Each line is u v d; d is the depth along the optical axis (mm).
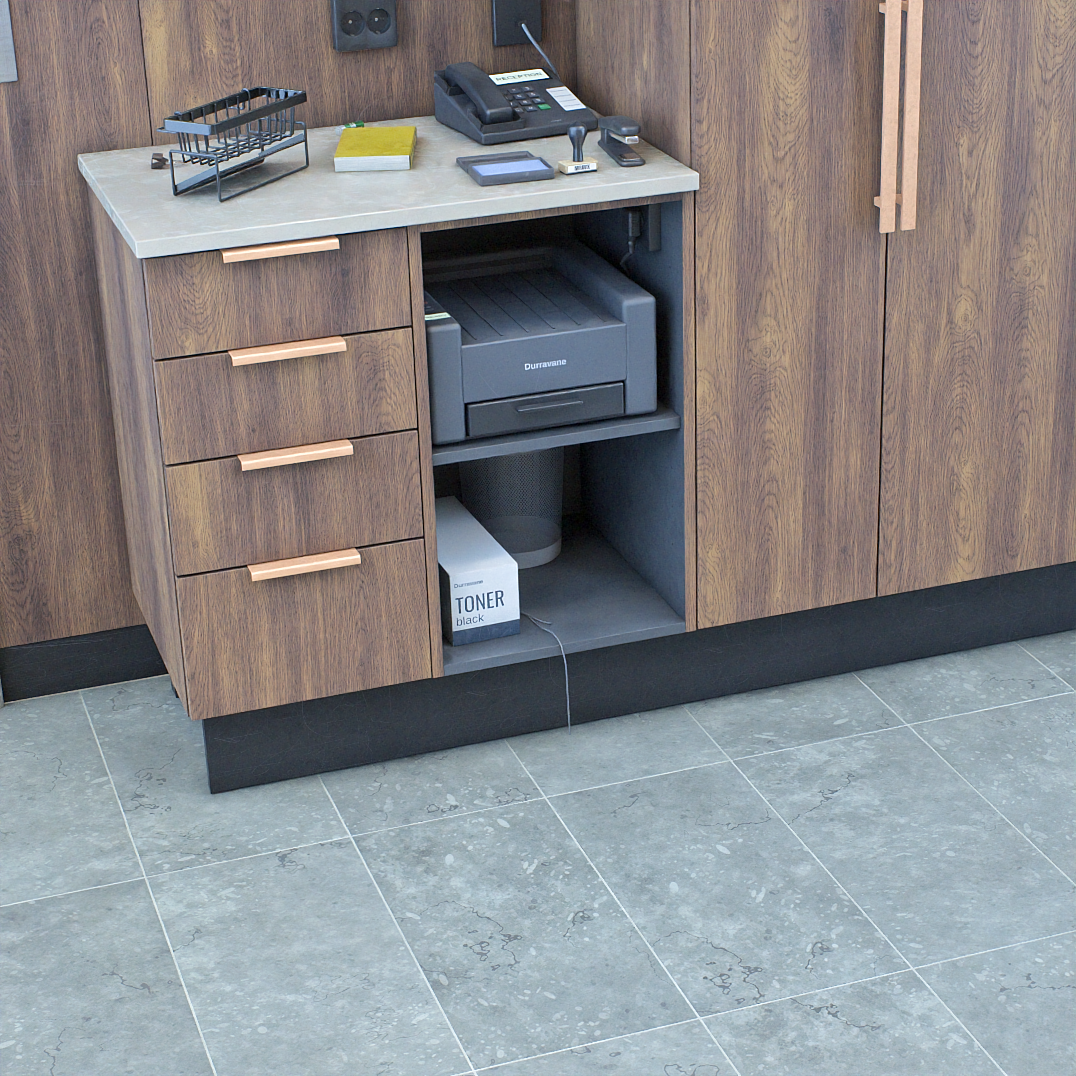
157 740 3699
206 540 3298
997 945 3095
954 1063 2863
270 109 3299
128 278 3279
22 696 3843
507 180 3290
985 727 3651
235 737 3509
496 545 3610
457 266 3635
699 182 3342
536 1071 2875
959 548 3730
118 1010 3022
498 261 3655
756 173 3367
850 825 3391
